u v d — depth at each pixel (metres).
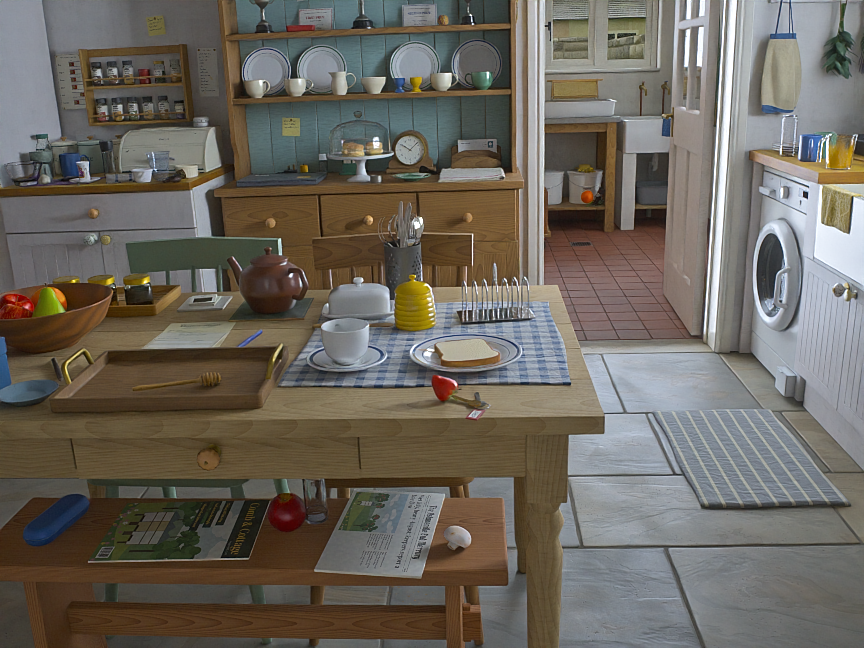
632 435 2.958
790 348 3.209
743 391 3.307
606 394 3.329
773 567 2.158
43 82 3.438
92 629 1.655
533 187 3.564
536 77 3.428
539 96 3.446
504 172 3.383
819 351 2.857
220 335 1.737
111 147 3.233
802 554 2.208
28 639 1.972
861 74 3.368
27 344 1.617
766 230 3.325
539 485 1.379
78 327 1.640
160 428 1.328
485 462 1.385
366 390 1.418
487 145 3.475
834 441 2.848
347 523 1.585
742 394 3.278
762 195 3.498
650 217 6.969
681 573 2.151
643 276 5.108
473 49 3.392
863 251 2.456
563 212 6.993
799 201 3.067
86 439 1.410
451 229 3.214
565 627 1.962
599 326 4.182
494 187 3.141
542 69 3.428
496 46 3.392
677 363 3.638
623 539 2.317
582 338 4.010
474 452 1.380
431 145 3.528
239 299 2.013
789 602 2.014
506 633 1.949
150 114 3.497
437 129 3.514
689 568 2.171
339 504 1.665
